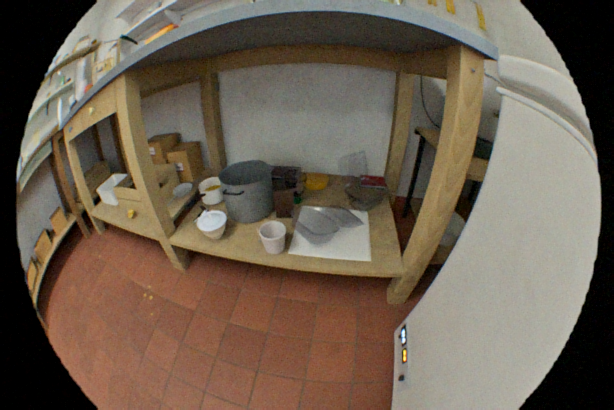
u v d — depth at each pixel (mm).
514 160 180
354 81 868
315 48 748
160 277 797
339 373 527
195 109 1035
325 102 950
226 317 691
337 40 599
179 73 639
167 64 547
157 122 1098
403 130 883
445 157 411
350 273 654
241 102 995
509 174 195
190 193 1005
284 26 378
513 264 168
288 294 796
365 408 401
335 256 699
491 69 607
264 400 435
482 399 91
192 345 566
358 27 359
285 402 435
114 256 839
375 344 608
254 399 433
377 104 913
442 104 832
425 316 415
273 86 933
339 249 724
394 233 781
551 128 85
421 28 245
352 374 520
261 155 1160
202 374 477
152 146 986
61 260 636
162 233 712
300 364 559
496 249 217
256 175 927
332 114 980
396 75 790
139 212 868
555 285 69
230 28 325
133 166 544
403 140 911
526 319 103
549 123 87
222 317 689
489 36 476
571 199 62
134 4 396
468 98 310
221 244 732
